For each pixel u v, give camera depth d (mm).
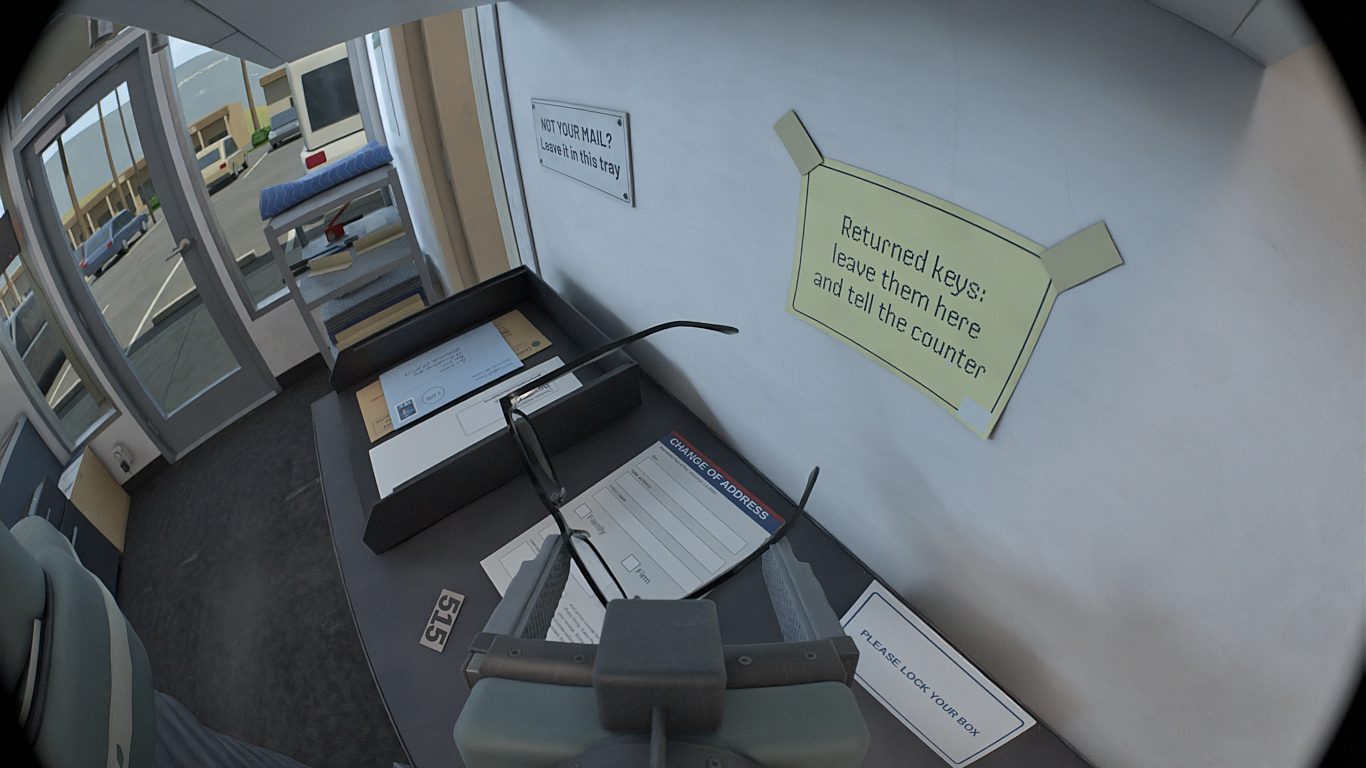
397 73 976
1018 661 249
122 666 100
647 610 125
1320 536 54
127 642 118
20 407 648
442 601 337
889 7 148
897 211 206
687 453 442
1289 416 71
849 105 196
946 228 189
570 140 422
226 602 1171
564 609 335
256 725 875
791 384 340
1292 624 64
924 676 248
